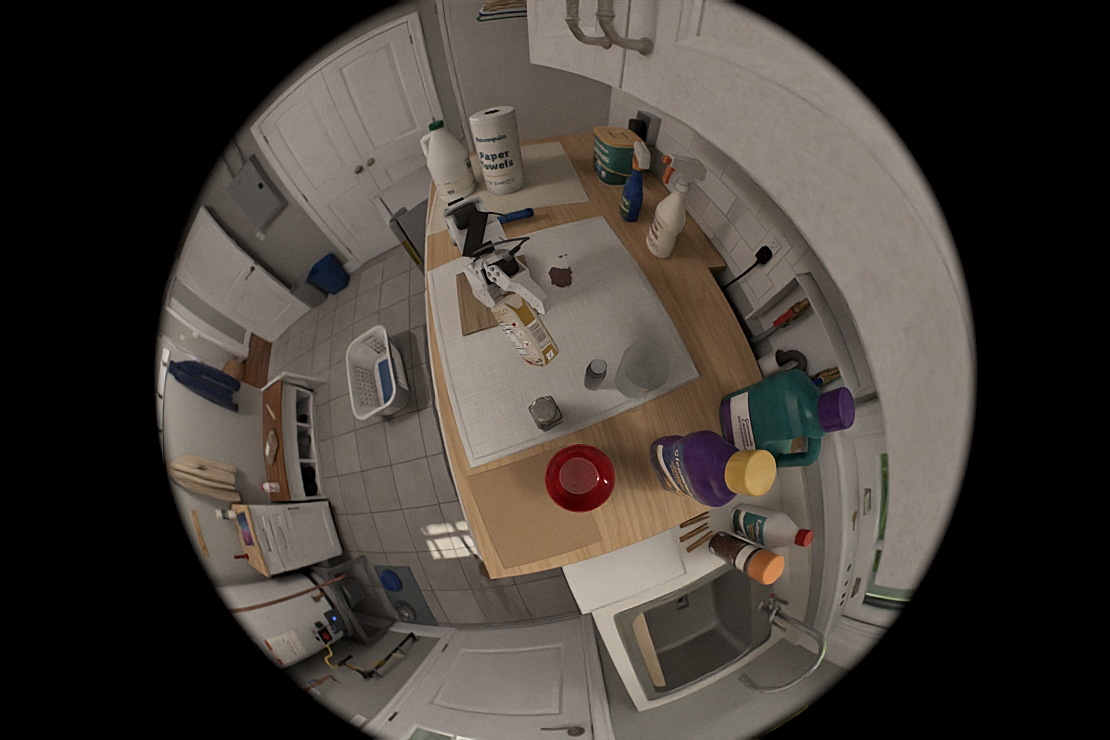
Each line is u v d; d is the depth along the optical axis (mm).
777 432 300
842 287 53
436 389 494
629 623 442
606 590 475
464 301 538
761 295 506
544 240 597
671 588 472
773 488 535
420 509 1334
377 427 1473
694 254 594
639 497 436
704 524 516
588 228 610
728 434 438
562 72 481
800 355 396
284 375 1081
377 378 1566
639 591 471
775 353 463
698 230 623
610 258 580
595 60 100
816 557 352
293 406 1204
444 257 589
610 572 490
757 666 267
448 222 256
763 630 371
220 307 696
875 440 240
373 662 458
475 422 475
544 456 458
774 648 306
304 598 466
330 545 1021
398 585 1121
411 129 962
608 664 643
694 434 312
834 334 294
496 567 396
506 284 291
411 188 976
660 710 258
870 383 240
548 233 604
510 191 649
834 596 194
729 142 70
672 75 64
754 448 358
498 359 509
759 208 392
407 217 938
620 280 562
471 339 522
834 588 211
